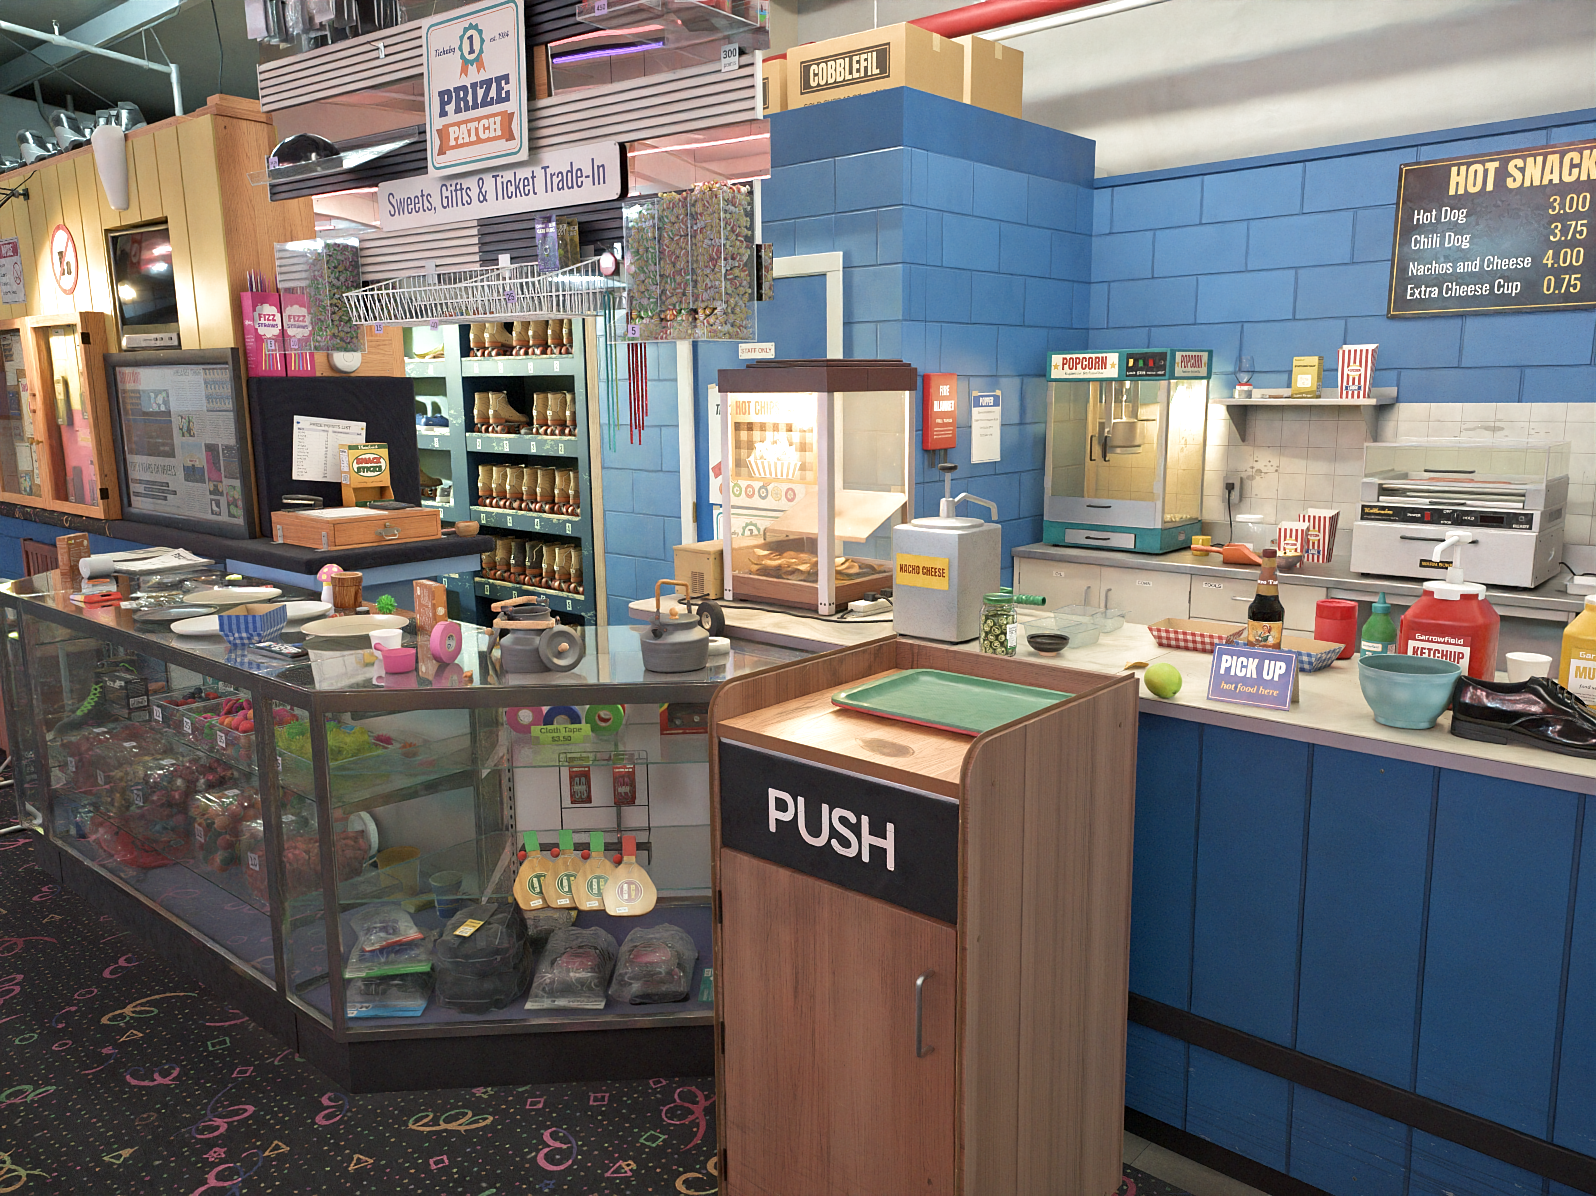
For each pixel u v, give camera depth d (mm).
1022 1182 2068
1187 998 2421
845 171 4507
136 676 3940
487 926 2874
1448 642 2214
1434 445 4156
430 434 6620
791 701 2297
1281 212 4857
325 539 4174
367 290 3791
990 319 4866
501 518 6286
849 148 4481
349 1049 2780
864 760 1938
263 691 2755
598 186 3358
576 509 5949
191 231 4518
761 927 2156
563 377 6400
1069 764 2036
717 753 2172
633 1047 2822
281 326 4476
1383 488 4318
